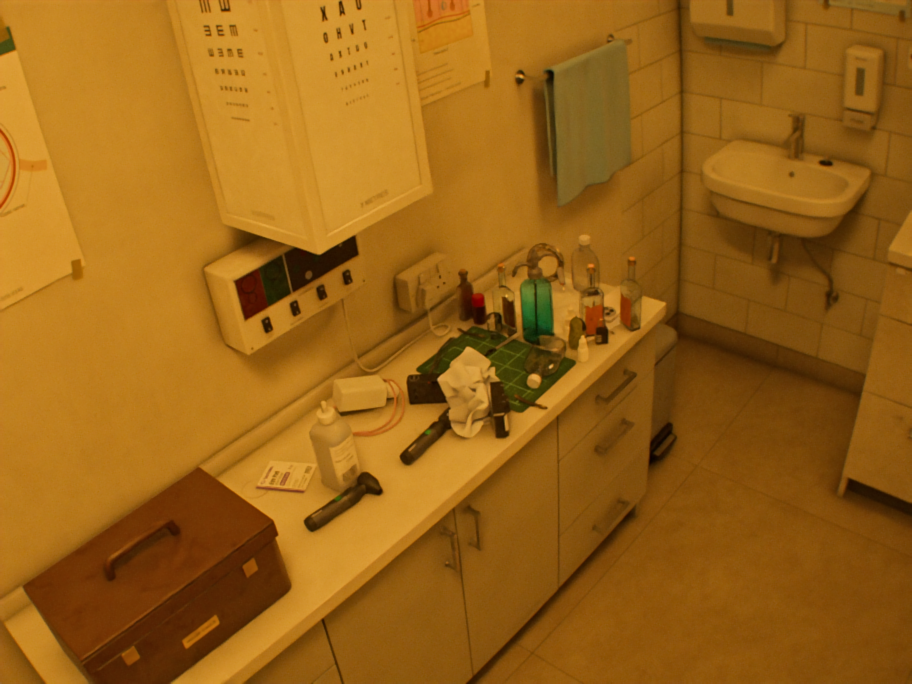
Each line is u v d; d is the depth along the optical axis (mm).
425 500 1512
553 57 2031
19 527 1389
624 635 2034
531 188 2140
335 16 1112
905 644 1781
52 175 1230
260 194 1280
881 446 2044
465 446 1620
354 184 1247
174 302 1481
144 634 1171
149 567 1240
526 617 2003
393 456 1631
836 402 2613
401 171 1308
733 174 2445
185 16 1179
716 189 2281
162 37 1281
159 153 1356
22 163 1187
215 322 1562
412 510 1495
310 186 1184
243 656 1273
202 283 1511
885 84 2033
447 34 1734
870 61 1956
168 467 1592
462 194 1949
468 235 2015
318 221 1217
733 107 2473
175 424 1572
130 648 1157
